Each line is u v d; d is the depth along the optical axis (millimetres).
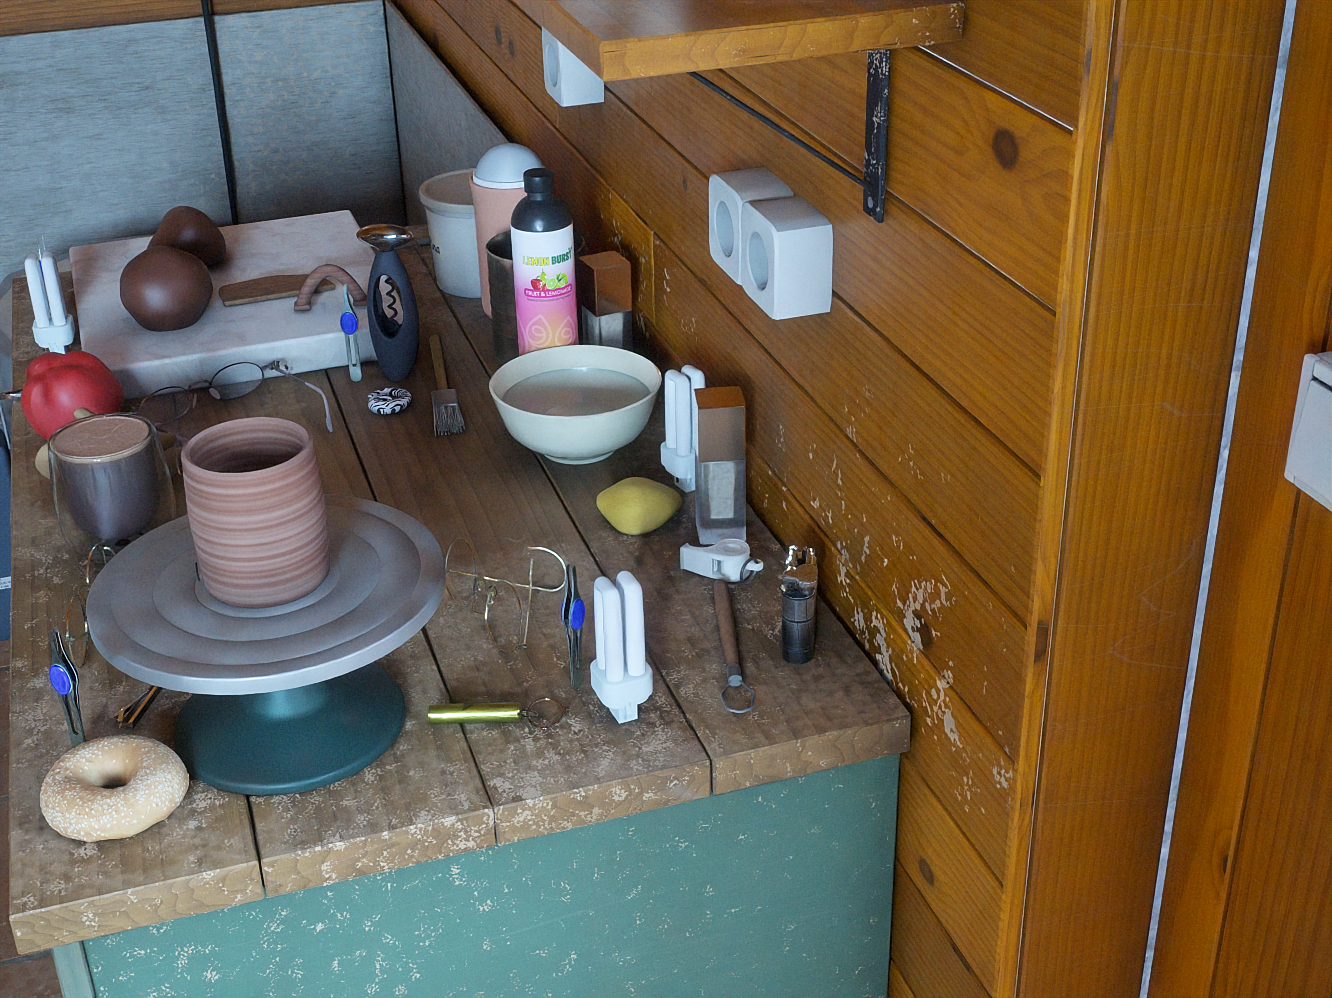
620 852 1124
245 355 1593
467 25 2141
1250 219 876
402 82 2567
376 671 1168
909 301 1035
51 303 1628
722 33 866
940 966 1172
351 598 1059
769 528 1359
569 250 1478
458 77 2255
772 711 1137
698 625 1228
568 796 1071
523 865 1104
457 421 1510
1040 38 838
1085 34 801
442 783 1079
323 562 1066
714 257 1245
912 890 1198
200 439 1050
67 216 2594
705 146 1348
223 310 1668
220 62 2562
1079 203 840
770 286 1144
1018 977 1094
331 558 1101
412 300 1568
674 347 1523
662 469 1436
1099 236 853
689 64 868
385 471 1445
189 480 1021
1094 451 914
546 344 1505
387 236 1535
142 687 1178
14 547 1349
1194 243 872
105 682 1185
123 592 1071
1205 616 989
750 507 1377
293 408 1555
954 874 1121
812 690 1156
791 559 1182
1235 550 949
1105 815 1045
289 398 1573
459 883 1094
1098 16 797
